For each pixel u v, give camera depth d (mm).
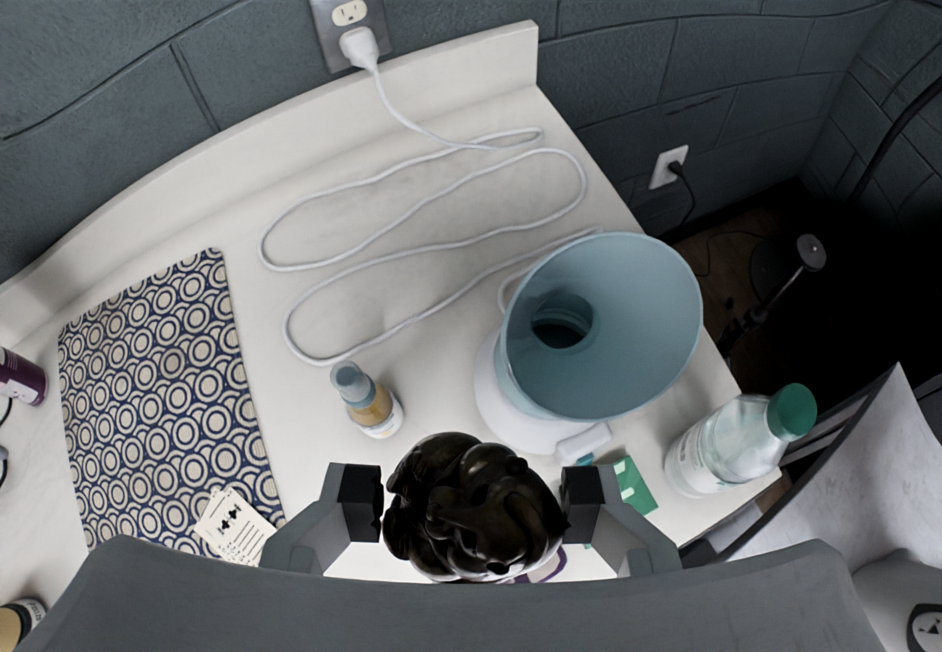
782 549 115
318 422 515
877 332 1272
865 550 410
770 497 1177
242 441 504
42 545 452
